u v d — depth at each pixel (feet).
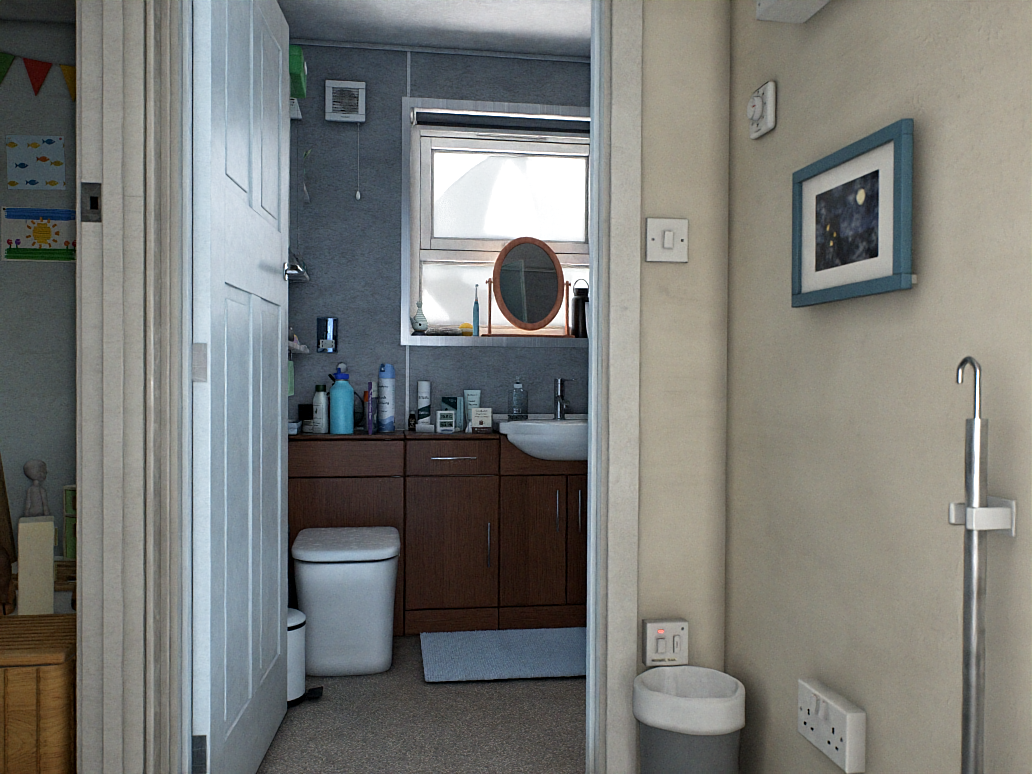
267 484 7.324
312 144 11.550
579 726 7.936
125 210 4.884
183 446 5.299
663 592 5.682
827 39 4.461
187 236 5.285
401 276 11.750
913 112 3.742
